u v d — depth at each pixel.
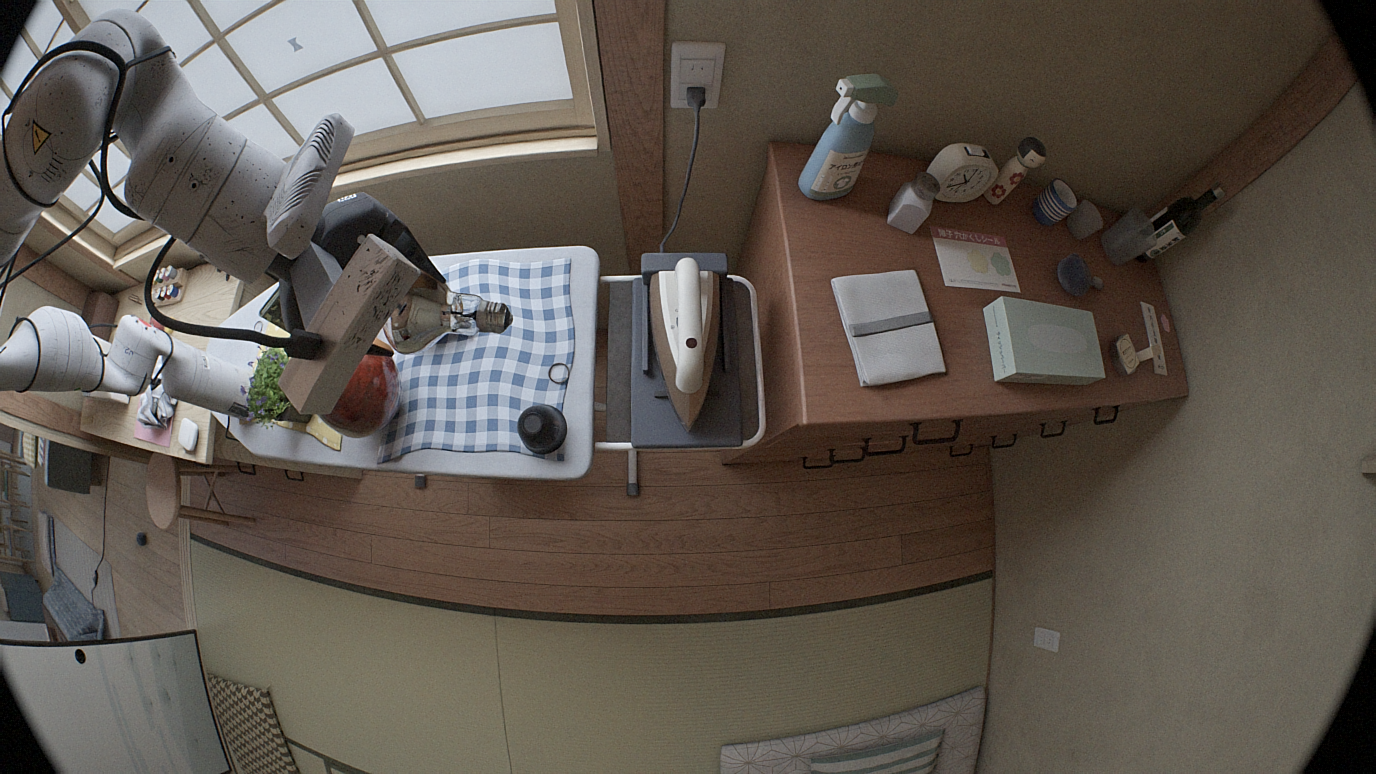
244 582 1.160
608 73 0.523
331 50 0.418
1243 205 0.358
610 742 1.130
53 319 0.121
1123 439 0.802
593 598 1.266
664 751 1.127
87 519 1.030
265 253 0.173
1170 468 0.628
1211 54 0.213
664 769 1.106
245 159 0.144
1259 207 0.312
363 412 0.492
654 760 1.115
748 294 0.699
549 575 1.279
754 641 1.243
